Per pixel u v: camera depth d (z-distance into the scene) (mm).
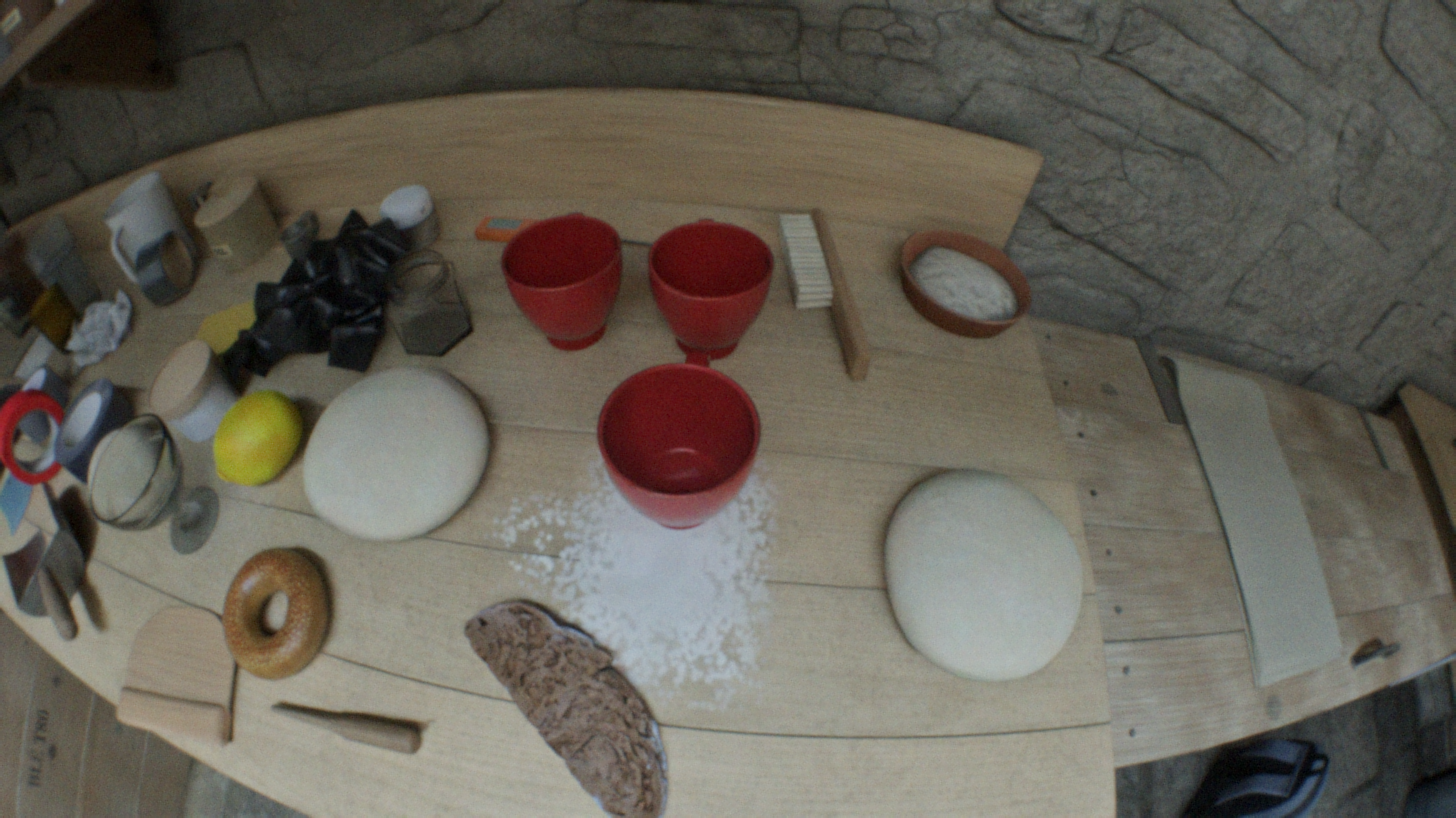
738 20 455
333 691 320
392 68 489
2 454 274
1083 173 538
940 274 551
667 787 306
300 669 313
